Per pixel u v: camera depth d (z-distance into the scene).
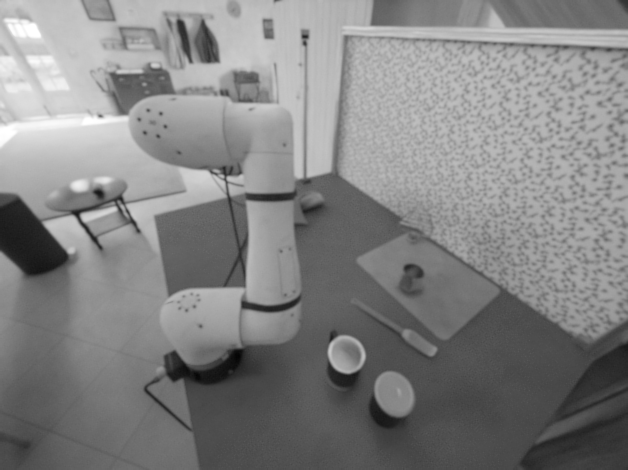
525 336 0.776
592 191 0.648
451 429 0.584
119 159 3.629
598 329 0.727
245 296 0.561
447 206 1.022
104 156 3.692
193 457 1.148
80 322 1.645
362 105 1.251
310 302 0.846
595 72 0.583
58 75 4.825
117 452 1.152
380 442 0.561
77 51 4.716
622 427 0.768
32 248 1.833
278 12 2.503
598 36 0.549
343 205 1.331
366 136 1.296
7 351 1.485
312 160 2.840
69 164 3.444
